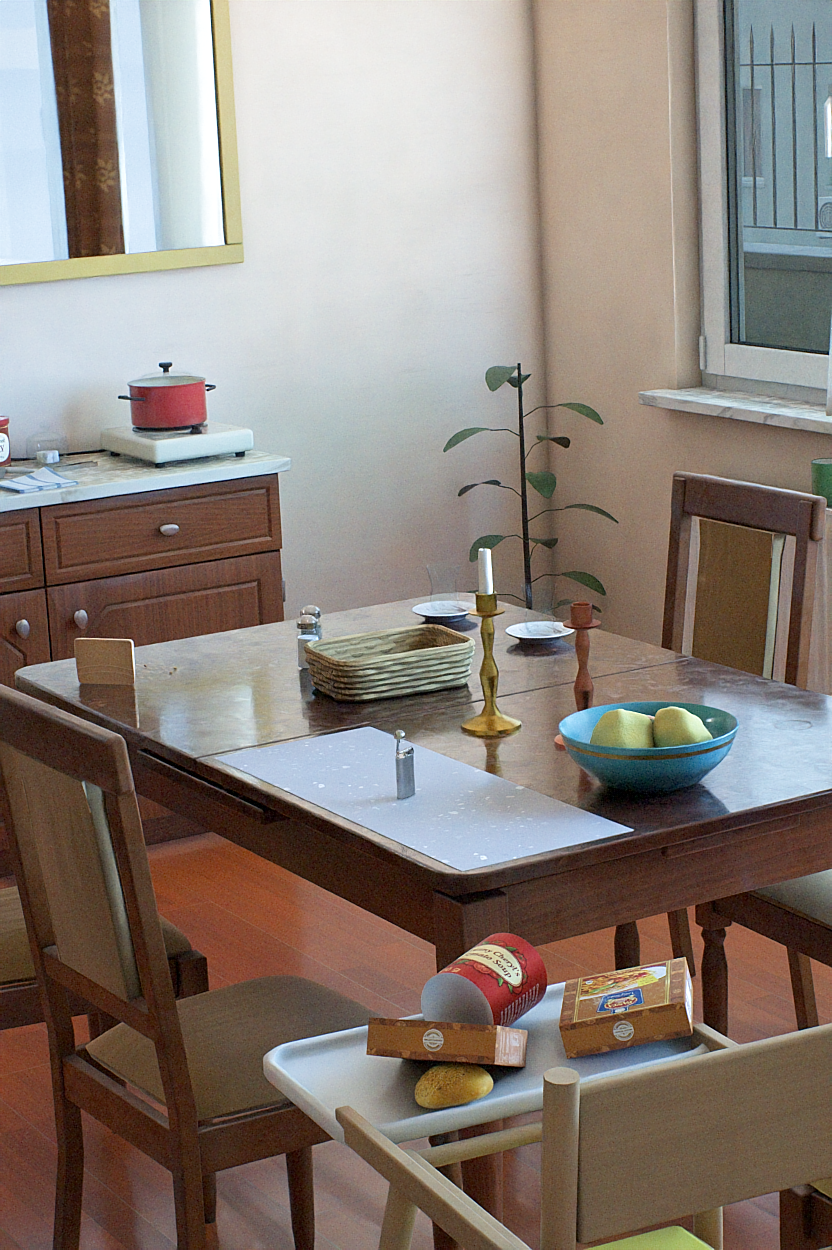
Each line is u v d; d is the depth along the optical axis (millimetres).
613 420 6369
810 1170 2230
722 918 4091
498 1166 3279
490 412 6527
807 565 4353
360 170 6214
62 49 5747
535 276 6529
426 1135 2455
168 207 5947
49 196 5790
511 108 6408
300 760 3621
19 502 5396
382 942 5105
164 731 3814
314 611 4198
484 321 6472
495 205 6431
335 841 3480
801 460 5770
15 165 5735
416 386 6399
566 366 6508
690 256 6084
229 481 5671
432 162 6315
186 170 5955
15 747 3271
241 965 5014
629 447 6329
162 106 5897
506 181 6436
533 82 6428
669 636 4671
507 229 6461
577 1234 2141
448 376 6443
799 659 4379
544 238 6502
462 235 6395
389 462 6396
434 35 6258
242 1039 3347
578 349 6451
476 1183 3275
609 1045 2602
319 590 6352
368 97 6192
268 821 3512
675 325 6095
